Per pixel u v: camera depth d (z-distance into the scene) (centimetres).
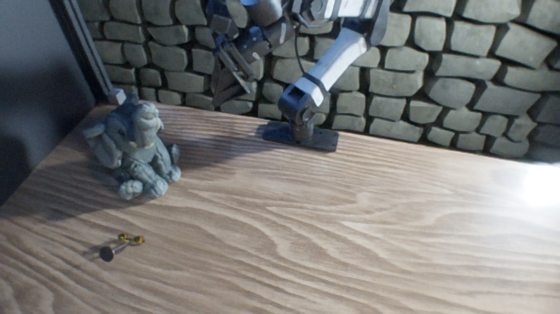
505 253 60.3
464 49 143.9
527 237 62.4
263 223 66.7
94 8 175.4
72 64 83.9
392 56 154.7
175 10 165.2
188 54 188.9
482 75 150.0
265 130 85.2
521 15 129.7
